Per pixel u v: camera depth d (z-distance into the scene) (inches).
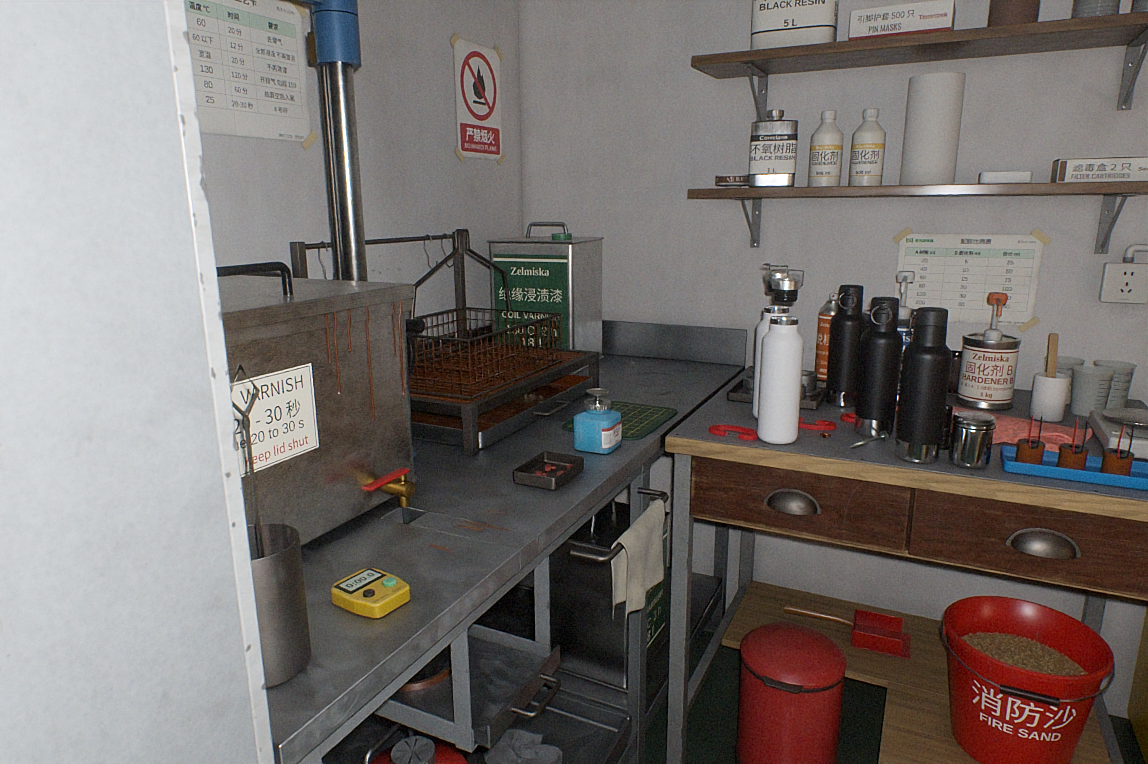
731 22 73.48
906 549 51.61
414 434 55.10
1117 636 69.70
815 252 74.53
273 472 34.70
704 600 80.33
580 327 76.71
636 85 79.07
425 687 41.87
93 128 14.11
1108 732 60.32
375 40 63.46
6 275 13.04
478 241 80.56
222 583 17.80
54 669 14.44
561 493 44.78
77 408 14.35
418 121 69.59
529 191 87.46
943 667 67.76
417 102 69.20
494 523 40.64
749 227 74.13
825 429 56.73
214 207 51.05
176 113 15.59
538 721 62.08
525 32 83.45
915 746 57.96
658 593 69.65
